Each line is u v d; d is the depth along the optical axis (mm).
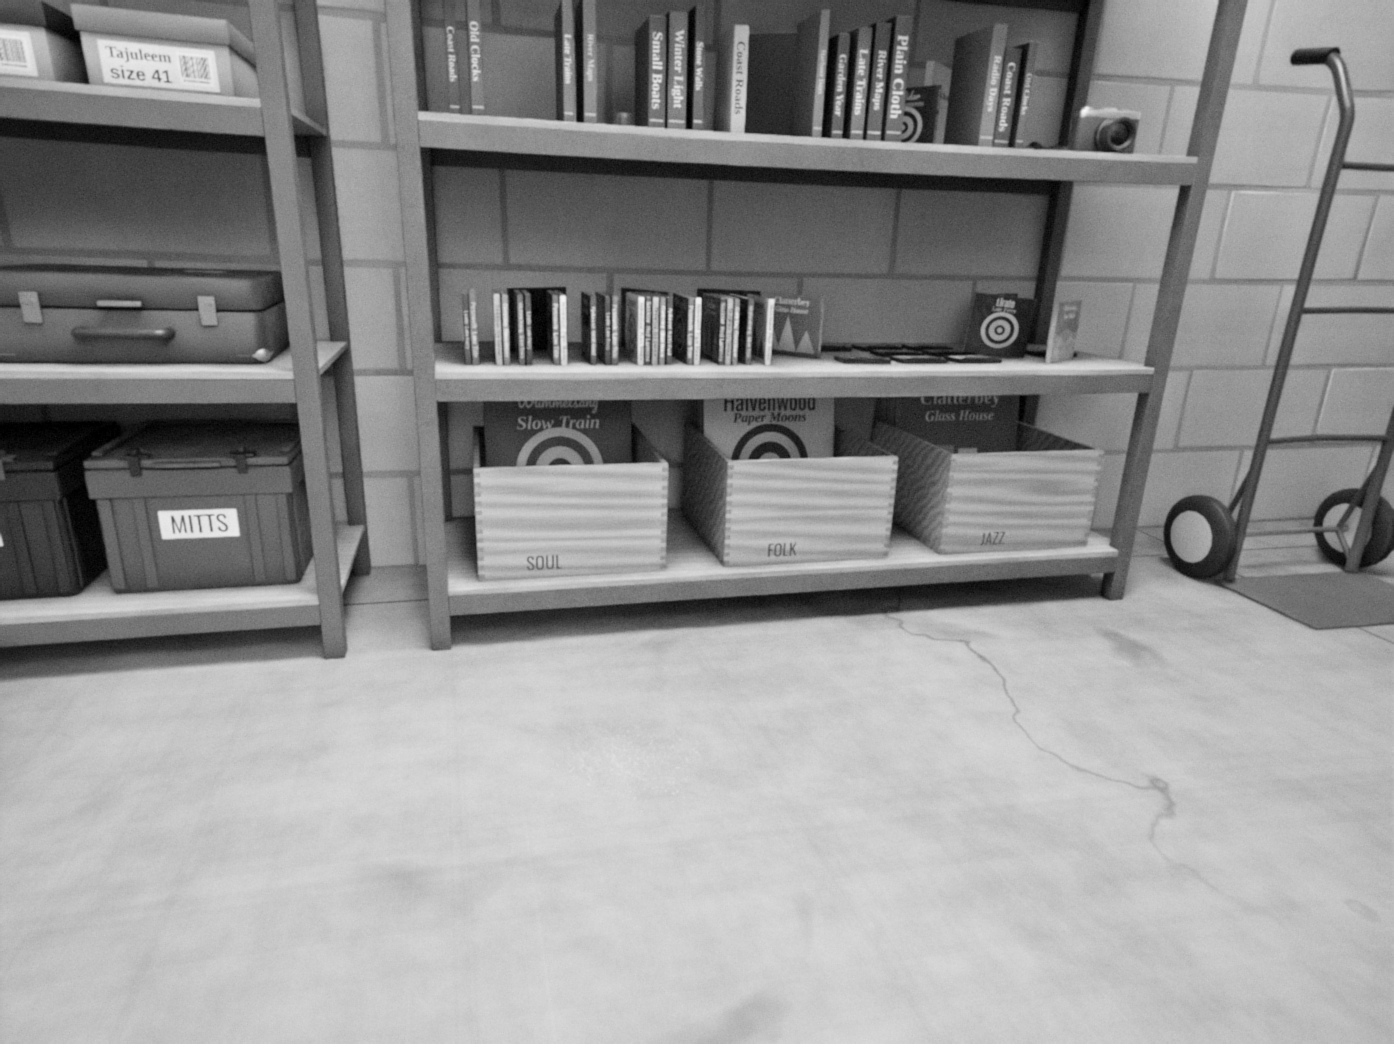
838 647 1716
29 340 1405
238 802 1207
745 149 1502
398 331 1886
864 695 1538
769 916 1033
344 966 949
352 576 1984
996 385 1754
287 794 1226
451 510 1991
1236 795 1300
